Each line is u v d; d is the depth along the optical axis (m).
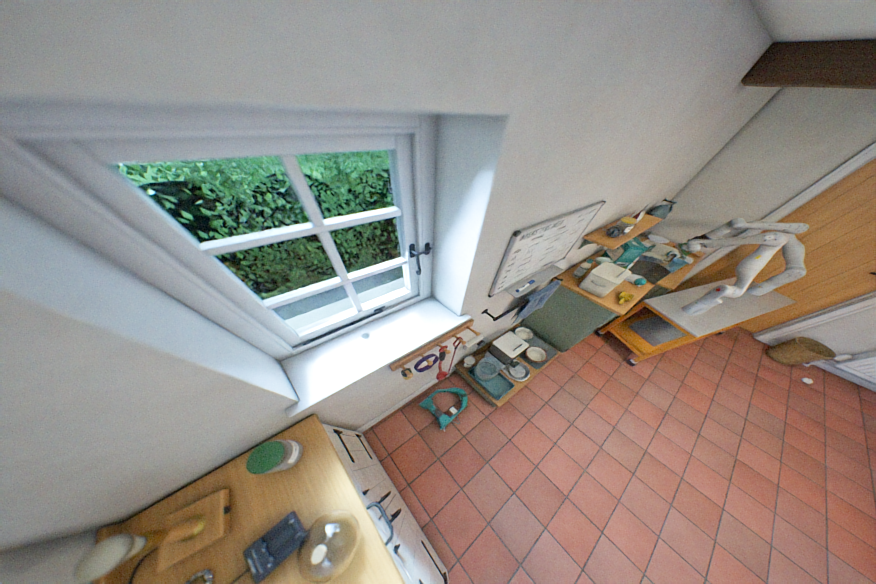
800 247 1.574
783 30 0.741
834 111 1.431
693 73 0.672
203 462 0.618
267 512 0.612
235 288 0.528
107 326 0.276
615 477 1.355
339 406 0.921
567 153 0.584
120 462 0.440
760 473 1.421
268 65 0.204
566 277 1.560
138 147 0.311
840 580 1.107
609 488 1.313
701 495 1.318
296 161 0.430
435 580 0.824
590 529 1.181
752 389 1.861
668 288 1.747
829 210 1.664
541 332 1.959
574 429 1.538
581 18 0.346
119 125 0.281
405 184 0.595
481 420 1.543
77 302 0.263
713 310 1.654
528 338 1.942
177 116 0.302
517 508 1.223
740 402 1.767
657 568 1.096
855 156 1.449
